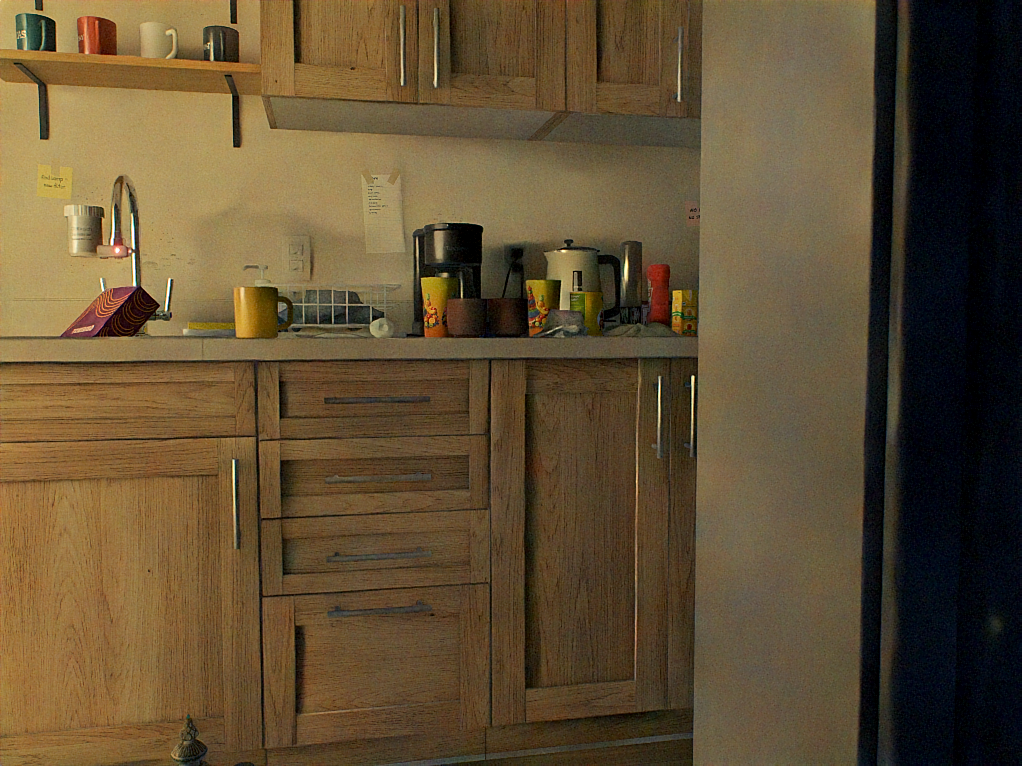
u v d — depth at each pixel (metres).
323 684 1.712
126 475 1.604
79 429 1.582
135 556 1.624
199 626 1.656
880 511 0.249
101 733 1.624
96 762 1.625
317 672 1.708
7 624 1.585
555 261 2.136
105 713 1.630
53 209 2.079
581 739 1.894
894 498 0.243
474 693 1.769
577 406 1.784
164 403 1.617
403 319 2.251
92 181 2.093
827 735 0.268
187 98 2.126
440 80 1.932
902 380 0.240
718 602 0.342
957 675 0.250
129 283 2.125
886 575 0.246
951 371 0.242
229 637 1.661
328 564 1.699
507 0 1.960
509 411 1.747
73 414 1.586
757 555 0.310
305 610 1.688
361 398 1.642
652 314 1.987
